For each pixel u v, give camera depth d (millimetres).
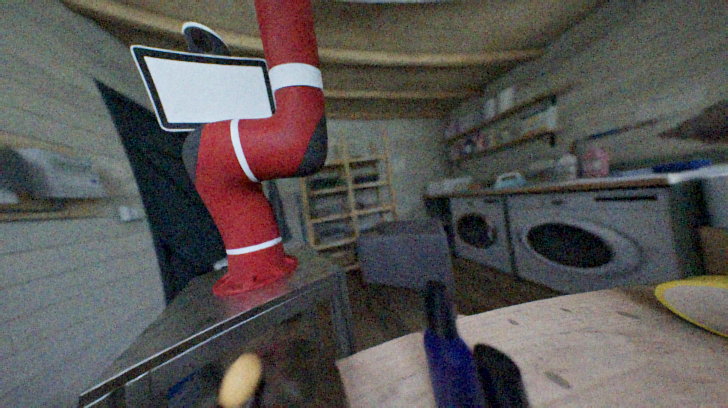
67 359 855
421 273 1235
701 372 181
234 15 1180
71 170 864
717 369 185
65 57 1062
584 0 1505
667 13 1413
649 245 1182
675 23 1395
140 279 1099
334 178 2088
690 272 1111
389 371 178
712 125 140
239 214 392
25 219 805
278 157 339
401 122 2623
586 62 1627
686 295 213
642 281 1229
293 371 118
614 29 1541
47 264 826
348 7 1174
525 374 170
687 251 1106
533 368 174
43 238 828
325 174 2405
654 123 1438
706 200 1069
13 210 755
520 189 1539
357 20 1248
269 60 312
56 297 836
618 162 1545
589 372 174
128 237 1073
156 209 1315
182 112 405
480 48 1656
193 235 1612
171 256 1323
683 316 218
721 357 194
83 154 986
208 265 1715
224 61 416
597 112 1593
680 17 1386
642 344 199
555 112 1707
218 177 343
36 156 806
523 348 190
